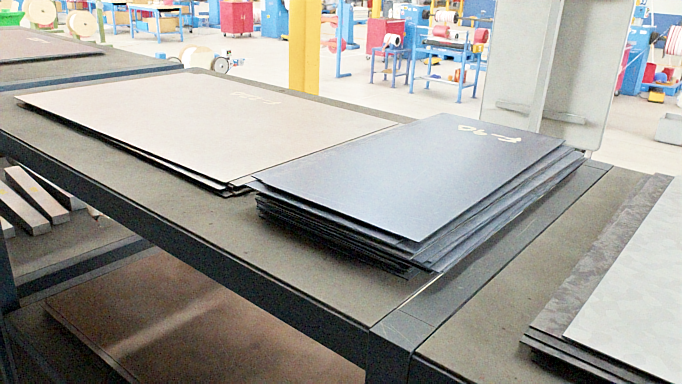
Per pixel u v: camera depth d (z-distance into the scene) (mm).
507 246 562
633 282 462
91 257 1433
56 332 1139
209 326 1107
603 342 383
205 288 1236
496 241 571
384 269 504
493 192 600
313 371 997
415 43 7994
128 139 791
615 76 2090
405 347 402
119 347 1034
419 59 11465
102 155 764
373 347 422
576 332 393
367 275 495
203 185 669
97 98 1014
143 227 623
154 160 731
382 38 10710
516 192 618
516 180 639
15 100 1031
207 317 1135
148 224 613
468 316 442
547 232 596
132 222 638
